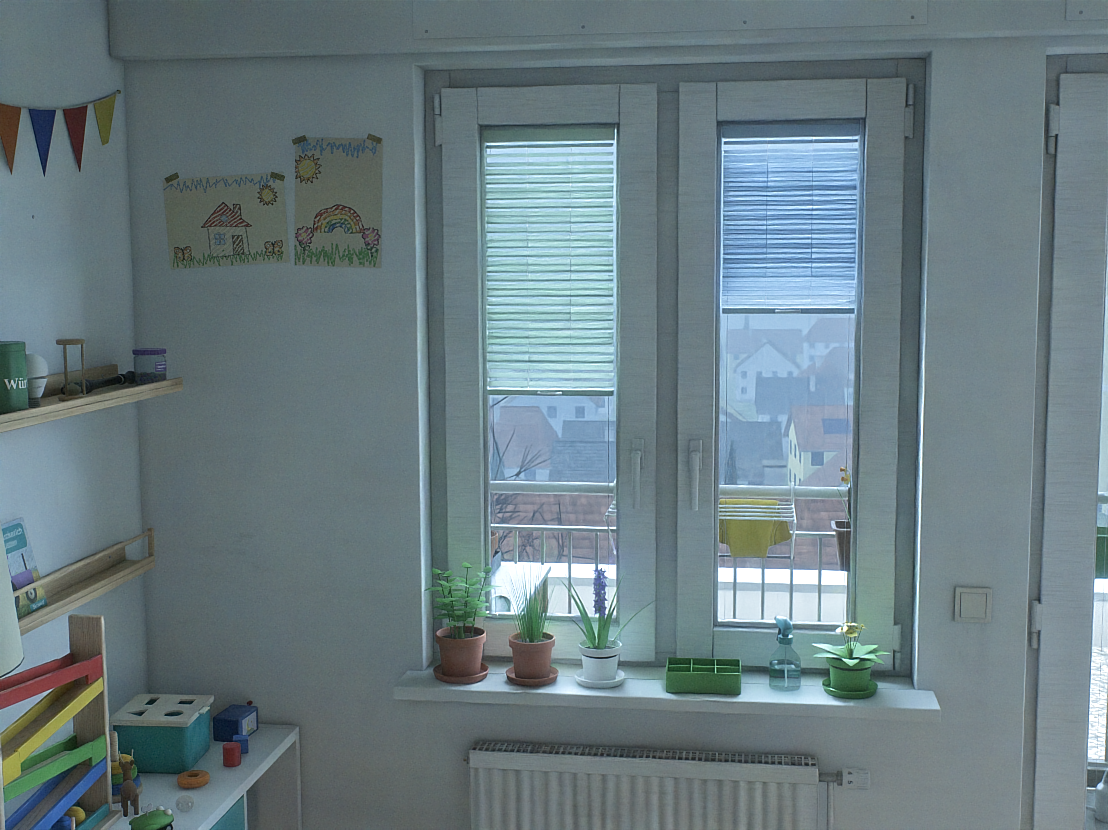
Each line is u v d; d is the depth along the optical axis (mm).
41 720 2620
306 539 3342
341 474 3311
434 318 3337
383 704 3361
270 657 3390
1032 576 3201
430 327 3341
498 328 3310
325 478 3318
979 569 3118
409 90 3183
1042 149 2999
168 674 3434
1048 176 3098
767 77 3162
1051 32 2921
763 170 3180
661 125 3208
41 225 2908
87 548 3124
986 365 3066
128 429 3321
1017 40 2981
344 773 3396
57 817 2595
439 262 3320
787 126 3153
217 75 3245
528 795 3235
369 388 3277
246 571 3374
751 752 3242
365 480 3304
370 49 3113
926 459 3108
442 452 3372
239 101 3244
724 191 3194
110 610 3239
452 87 3268
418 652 3333
